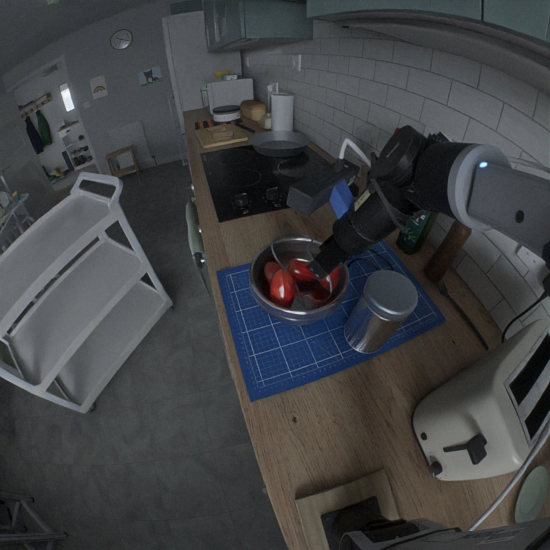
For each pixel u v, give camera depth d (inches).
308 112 40.06
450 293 19.01
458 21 3.71
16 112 62.80
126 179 116.84
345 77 26.49
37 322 36.28
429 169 5.31
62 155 132.79
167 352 53.80
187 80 64.16
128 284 42.24
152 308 54.44
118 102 90.45
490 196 3.41
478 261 17.64
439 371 14.63
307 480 11.17
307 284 18.40
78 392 40.52
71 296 40.32
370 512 7.97
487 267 16.71
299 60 34.74
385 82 20.61
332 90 30.59
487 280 16.96
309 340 16.99
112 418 43.01
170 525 29.34
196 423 43.49
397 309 11.79
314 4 10.18
